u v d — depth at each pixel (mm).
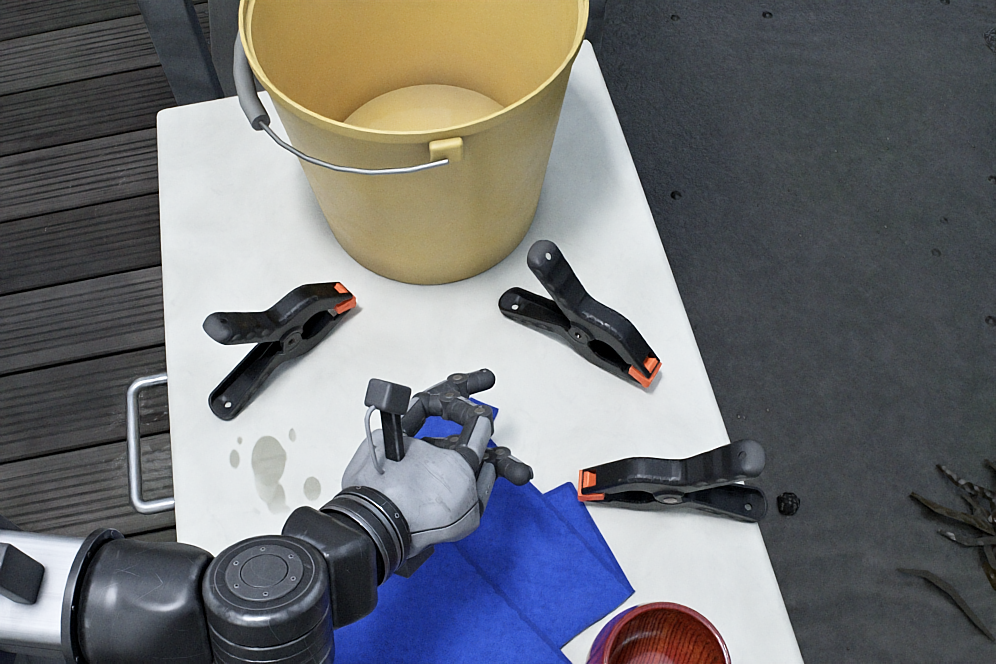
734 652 739
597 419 832
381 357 859
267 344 836
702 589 763
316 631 507
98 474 1364
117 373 1441
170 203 939
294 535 542
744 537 783
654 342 867
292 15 803
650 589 763
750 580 766
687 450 818
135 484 811
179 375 850
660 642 726
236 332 747
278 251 912
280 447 818
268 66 765
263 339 785
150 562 510
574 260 908
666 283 896
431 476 597
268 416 832
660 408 837
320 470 809
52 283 1519
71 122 1674
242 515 790
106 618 493
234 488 801
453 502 592
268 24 768
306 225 926
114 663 503
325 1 831
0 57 1752
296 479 805
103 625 493
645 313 881
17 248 1548
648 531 785
